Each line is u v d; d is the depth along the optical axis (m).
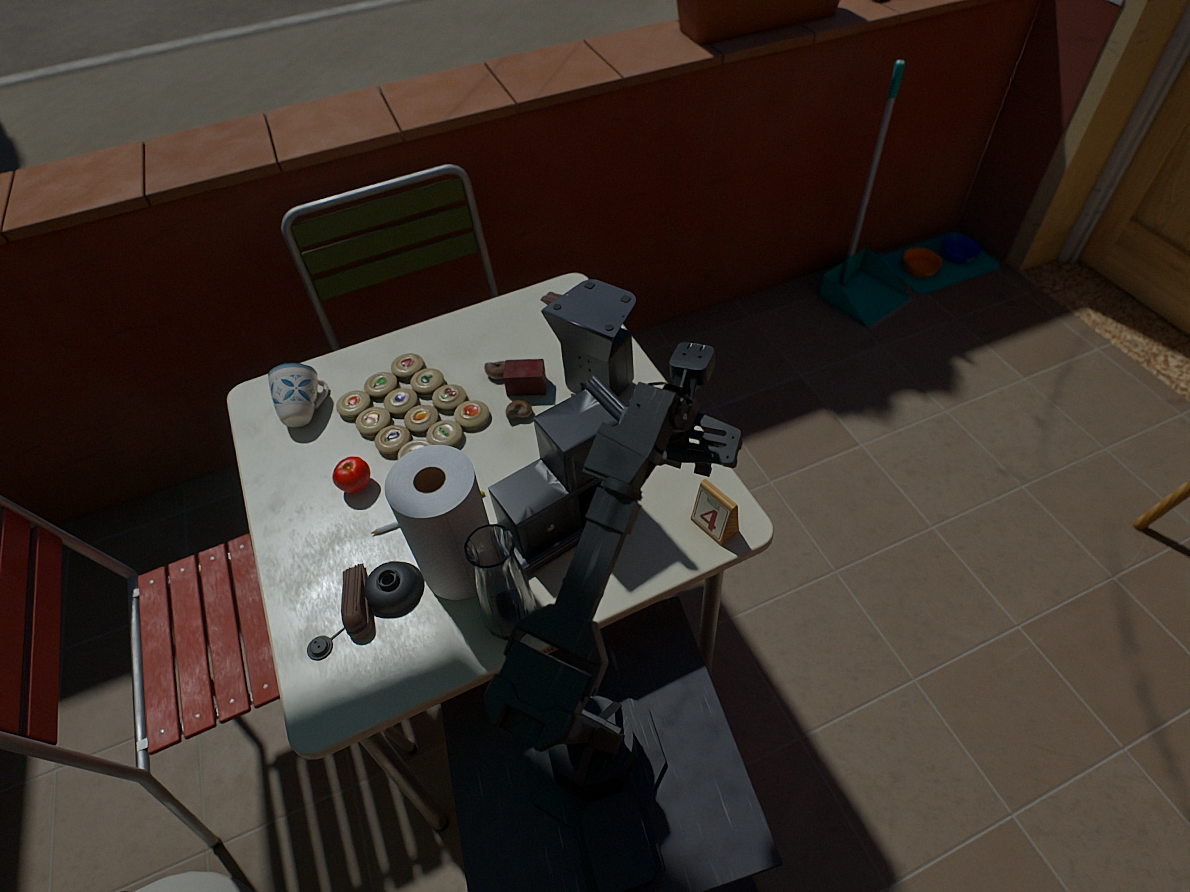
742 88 2.083
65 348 1.799
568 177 2.056
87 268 1.689
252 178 1.684
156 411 2.032
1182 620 1.827
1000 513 2.055
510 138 1.902
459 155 1.877
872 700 1.731
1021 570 1.936
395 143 1.766
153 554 2.078
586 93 1.879
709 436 0.853
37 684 1.149
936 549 1.988
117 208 1.607
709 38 1.993
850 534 2.031
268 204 1.761
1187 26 2.117
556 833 1.030
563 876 0.995
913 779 1.614
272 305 1.954
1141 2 2.036
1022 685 1.739
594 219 2.195
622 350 1.308
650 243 2.353
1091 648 1.790
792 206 2.496
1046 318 2.572
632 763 1.054
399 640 1.085
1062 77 2.323
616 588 1.127
